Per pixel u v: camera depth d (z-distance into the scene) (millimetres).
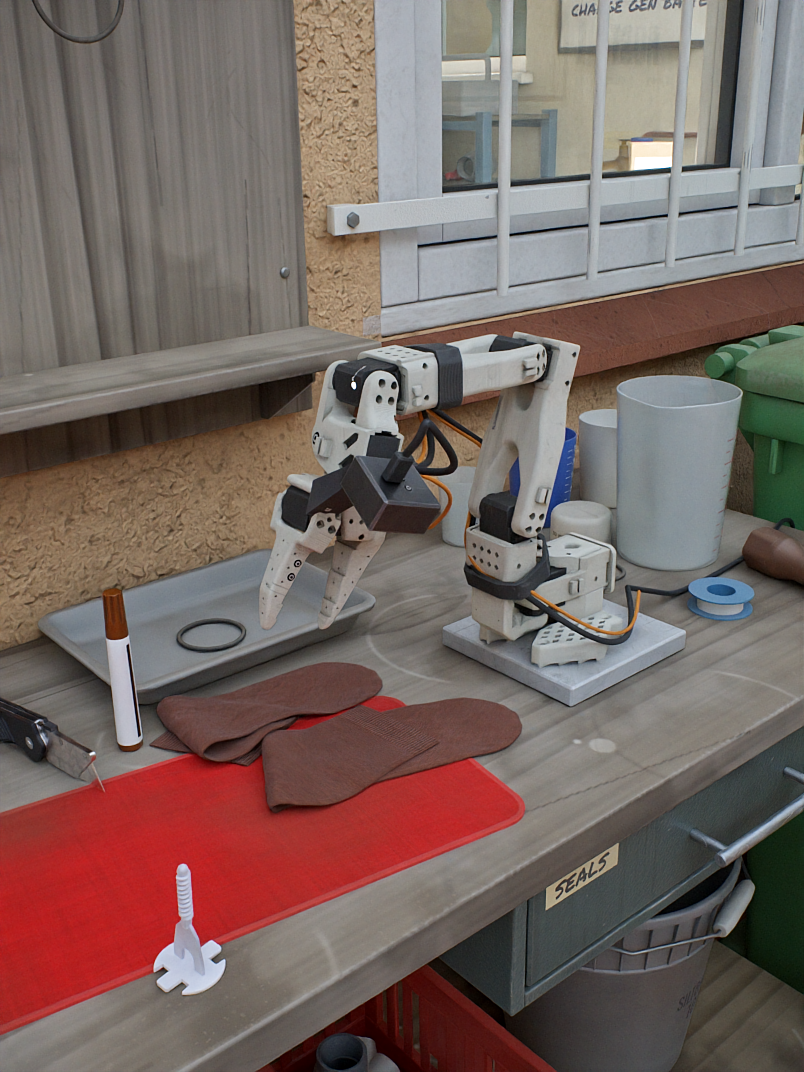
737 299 1443
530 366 761
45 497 933
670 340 1335
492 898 654
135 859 673
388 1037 1194
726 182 1375
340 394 722
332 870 660
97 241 883
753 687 858
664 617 975
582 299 1299
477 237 1194
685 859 815
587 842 704
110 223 886
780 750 867
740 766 831
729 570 1067
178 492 1015
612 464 1208
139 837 693
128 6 849
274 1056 568
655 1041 1143
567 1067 1162
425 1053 1142
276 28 933
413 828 697
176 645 934
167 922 621
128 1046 543
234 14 906
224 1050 544
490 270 1191
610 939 776
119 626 754
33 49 813
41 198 846
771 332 1275
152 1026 554
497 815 708
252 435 1051
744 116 1439
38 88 823
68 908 633
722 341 1406
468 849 680
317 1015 581
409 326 1139
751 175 1404
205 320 964
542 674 849
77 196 863
